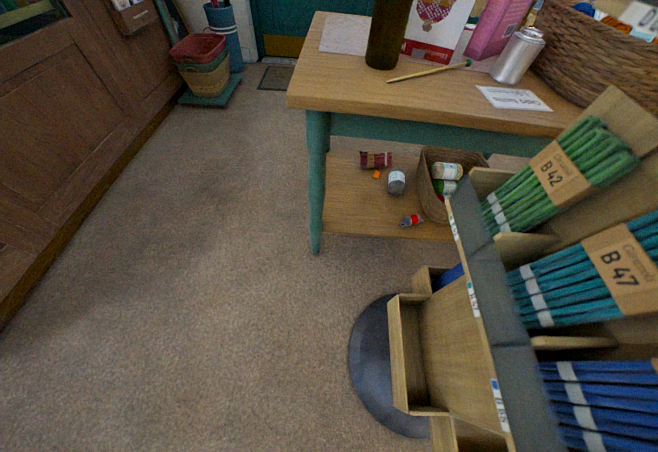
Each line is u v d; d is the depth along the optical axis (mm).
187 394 702
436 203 812
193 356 763
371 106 389
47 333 758
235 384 729
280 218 1110
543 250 242
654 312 137
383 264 1013
